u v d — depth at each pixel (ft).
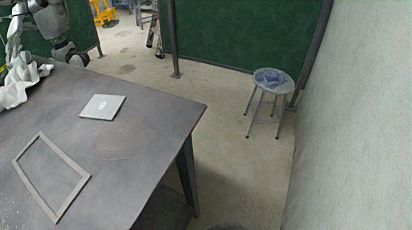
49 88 1.488
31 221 0.631
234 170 3.801
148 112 1.261
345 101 1.964
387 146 0.969
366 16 1.583
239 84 5.962
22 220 0.616
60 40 2.471
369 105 1.367
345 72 2.126
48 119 1.182
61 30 2.340
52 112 1.240
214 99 5.403
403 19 0.879
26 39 3.884
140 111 1.267
